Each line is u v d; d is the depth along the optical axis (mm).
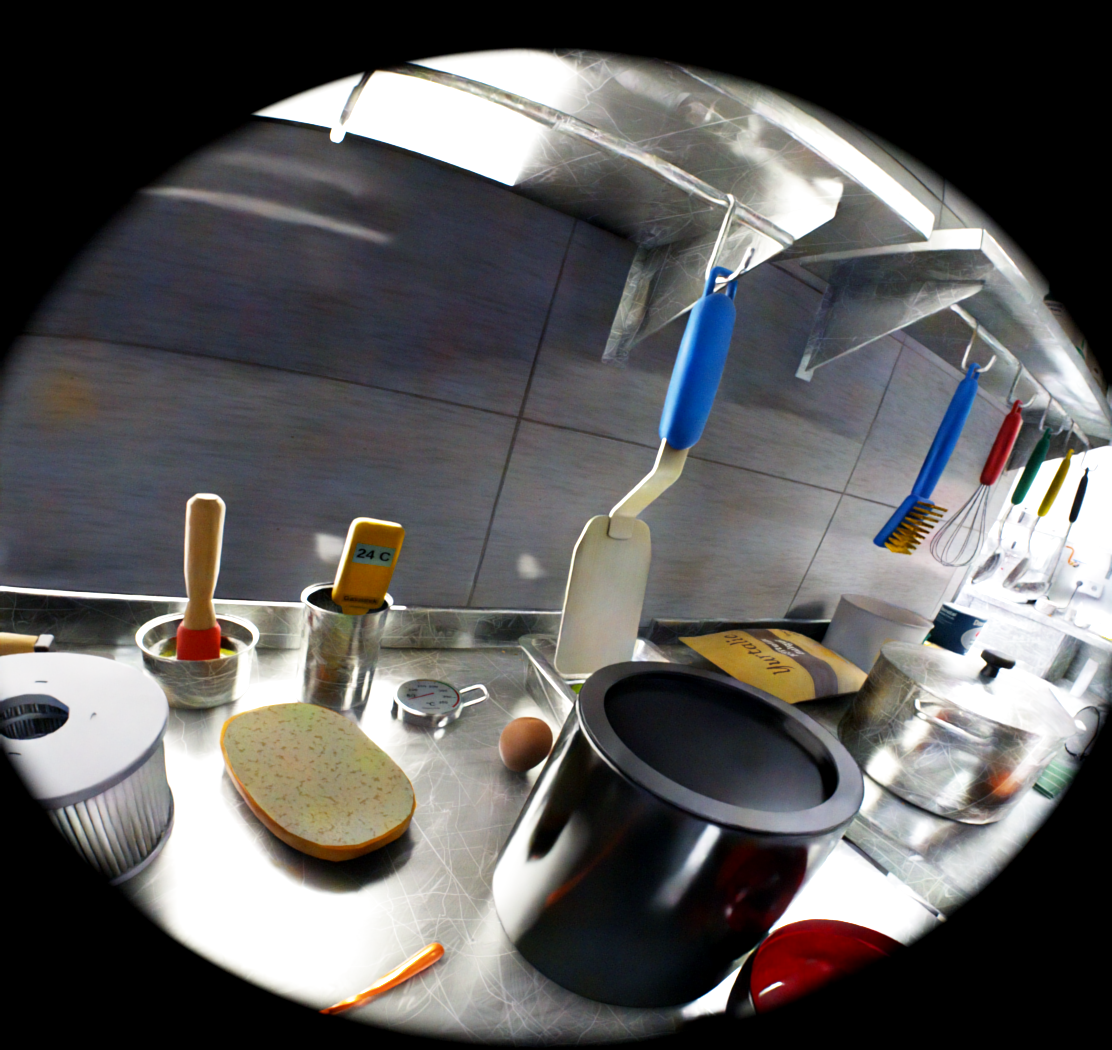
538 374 532
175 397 405
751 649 679
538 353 524
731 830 192
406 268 438
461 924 264
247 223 371
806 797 231
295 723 369
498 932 264
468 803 364
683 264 467
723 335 327
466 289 468
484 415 527
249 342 412
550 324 515
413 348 471
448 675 539
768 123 249
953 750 438
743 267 309
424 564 569
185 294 375
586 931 224
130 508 423
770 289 607
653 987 219
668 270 486
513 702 516
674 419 338
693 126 275
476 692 519
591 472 610
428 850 313
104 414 385
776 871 198
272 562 498
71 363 358
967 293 480
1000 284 455
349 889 270
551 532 622
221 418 428
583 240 491
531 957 245
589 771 231
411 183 408
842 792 226
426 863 302
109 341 366
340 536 517
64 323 342
